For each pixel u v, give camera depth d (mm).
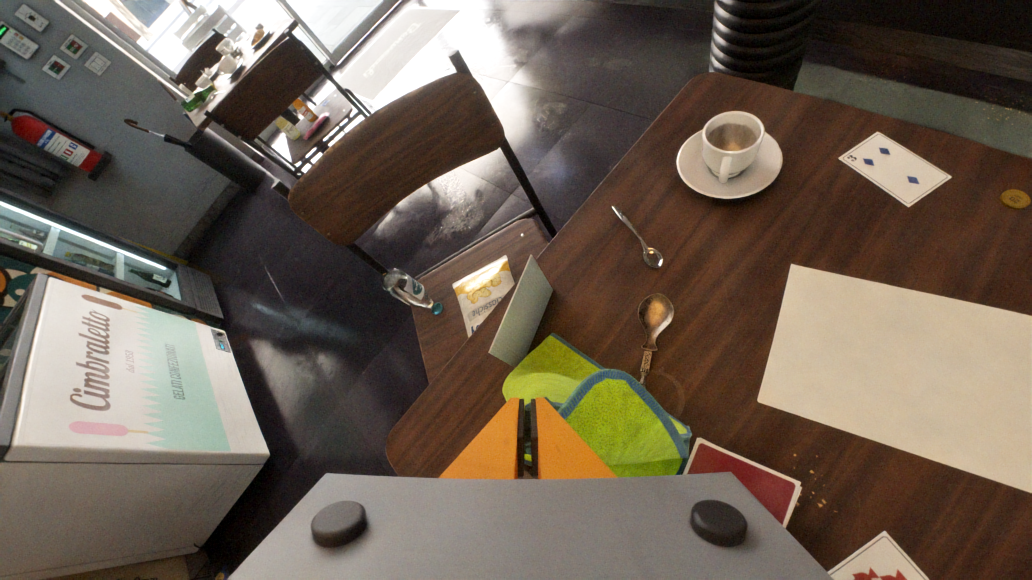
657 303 363
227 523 1472
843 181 335
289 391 1617
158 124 2202
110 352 1204
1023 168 272
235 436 1352
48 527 898
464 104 621
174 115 2239
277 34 1460
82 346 1129
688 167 398
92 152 1949
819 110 372
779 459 276
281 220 2259
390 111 608
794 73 1074
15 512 817
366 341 1535
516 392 269
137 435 1035
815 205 338
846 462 257
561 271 424
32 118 1699
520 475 109
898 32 1039
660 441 167
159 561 1296
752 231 354
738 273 345
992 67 931
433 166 714
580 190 1395
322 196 676
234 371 1686
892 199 310
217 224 2705
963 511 217
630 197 426
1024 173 271
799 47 992
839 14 1098
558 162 1495
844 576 231
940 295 269
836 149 349
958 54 969
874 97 1072
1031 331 234
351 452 1351
